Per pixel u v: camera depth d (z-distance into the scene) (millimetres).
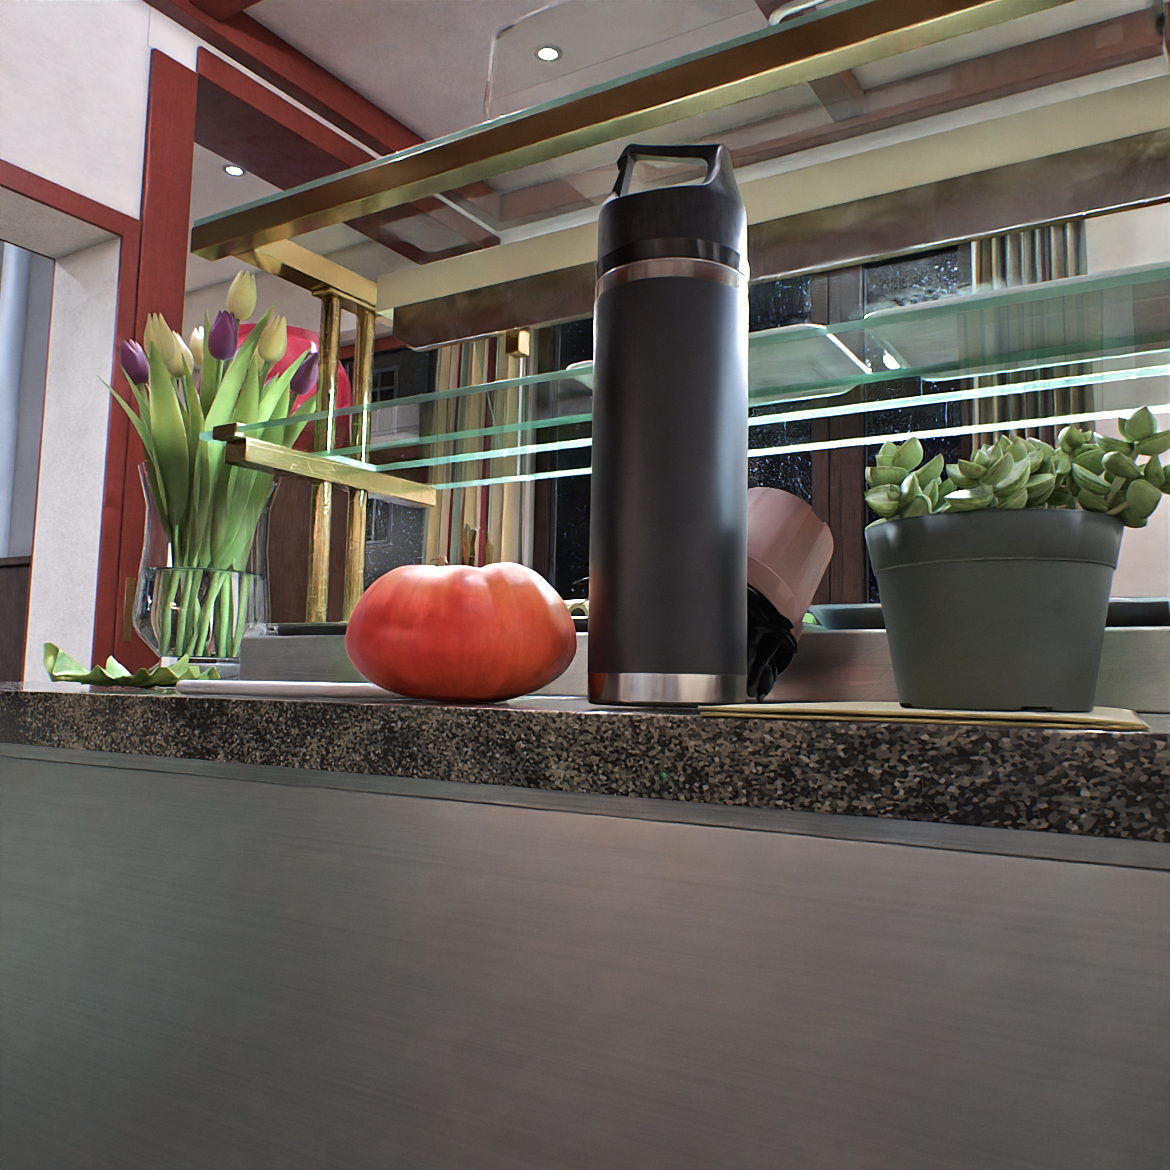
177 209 2887
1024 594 406
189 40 2964
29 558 2831
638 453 445
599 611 452
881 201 902
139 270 2780
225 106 3136
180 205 2896
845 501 3463
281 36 3171
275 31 3147
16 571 2879
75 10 2665
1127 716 402
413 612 460
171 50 2910
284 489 2682
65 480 2775
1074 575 408
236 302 1240
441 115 3595
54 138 2603
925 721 318
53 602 2749
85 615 2667
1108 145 809
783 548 654
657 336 448
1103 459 420
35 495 2935
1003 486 410
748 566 633
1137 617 629
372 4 3012
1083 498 426
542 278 1091
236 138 3321
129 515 2723
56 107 2610
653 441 443
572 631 493
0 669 2873
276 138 3316
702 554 439
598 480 461
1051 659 407
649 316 450
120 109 2767
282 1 3007
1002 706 410
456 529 3956
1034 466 426
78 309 2824
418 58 3269
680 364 445
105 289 2765
